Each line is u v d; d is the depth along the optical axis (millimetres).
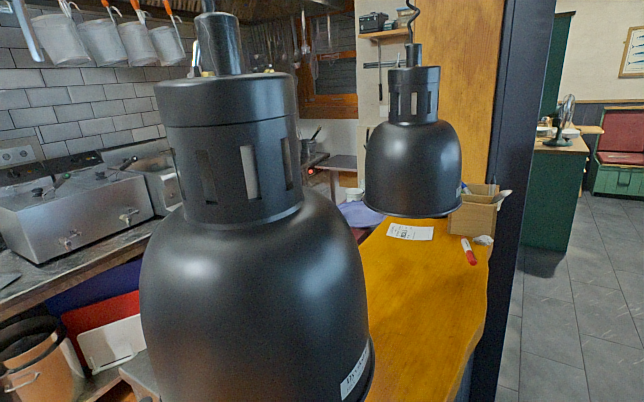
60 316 1651
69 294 1643
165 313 208
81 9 1952
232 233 216
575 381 1684
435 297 646
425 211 593
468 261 742
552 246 2843
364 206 1605
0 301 1247
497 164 1103
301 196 257
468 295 645
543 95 2522
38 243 1466
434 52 1061
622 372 1714
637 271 2498
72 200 1559
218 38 211
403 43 2297
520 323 2083
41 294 1364
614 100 3838
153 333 218
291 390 217
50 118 1903
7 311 1276
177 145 212
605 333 1962
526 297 2308
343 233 253
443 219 974
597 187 3813
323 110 3242
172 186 1873
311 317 213
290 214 239
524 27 946
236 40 219
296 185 245
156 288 213
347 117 3132
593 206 3634
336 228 247
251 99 199
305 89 3281
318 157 3100
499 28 952
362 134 2649
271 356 205
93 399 1594
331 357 229
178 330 204
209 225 224
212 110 194
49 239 1499
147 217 1891
